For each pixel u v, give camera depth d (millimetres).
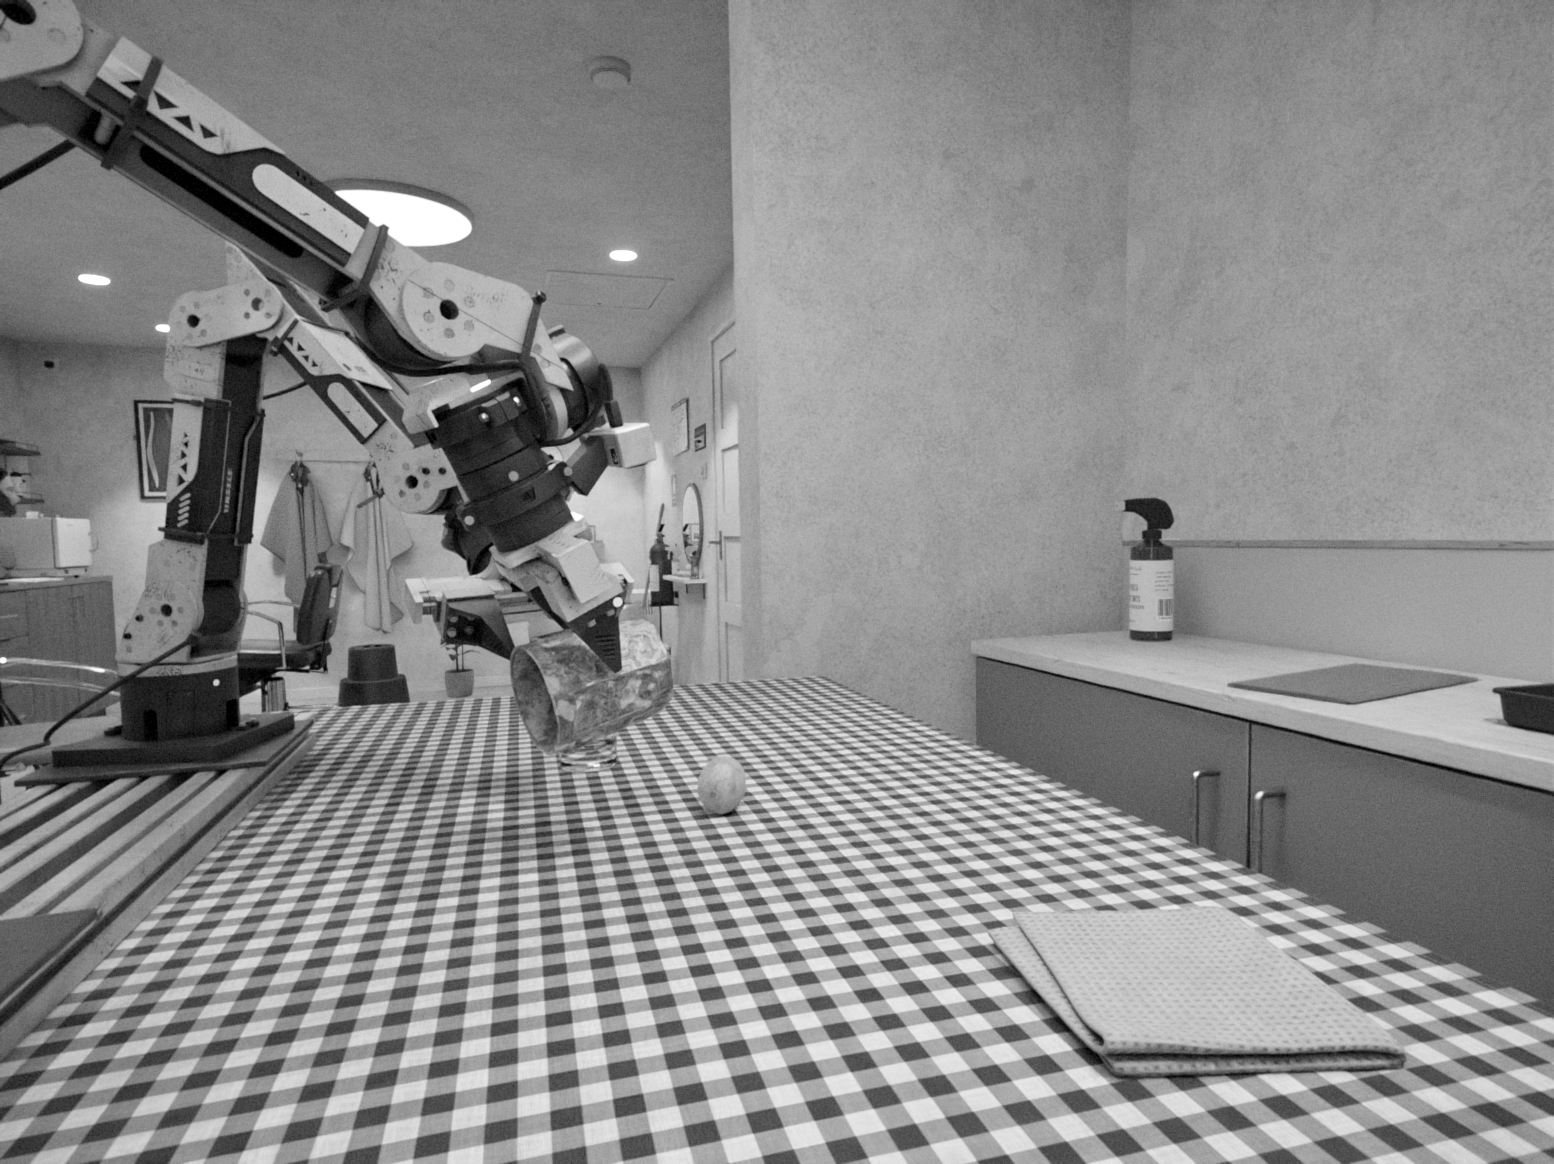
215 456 810
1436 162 1200
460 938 537
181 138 436
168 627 819
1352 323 1317
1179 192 1626
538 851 681
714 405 4484
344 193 3099
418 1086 394
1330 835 934
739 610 4186
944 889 594
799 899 582
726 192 3228
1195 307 1598
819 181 1564
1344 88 1320
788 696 1305
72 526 5149
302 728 931
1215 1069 390
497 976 489
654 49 2281
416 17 2132
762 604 1578
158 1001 474
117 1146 362
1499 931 785
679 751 986
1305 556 1403
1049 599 1755
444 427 546
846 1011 446
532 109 2586
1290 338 1416
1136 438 1752
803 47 1542
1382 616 1288
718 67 2373
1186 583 1640
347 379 780
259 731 865
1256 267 1473
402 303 508
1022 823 724
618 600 562
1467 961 811
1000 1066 399
